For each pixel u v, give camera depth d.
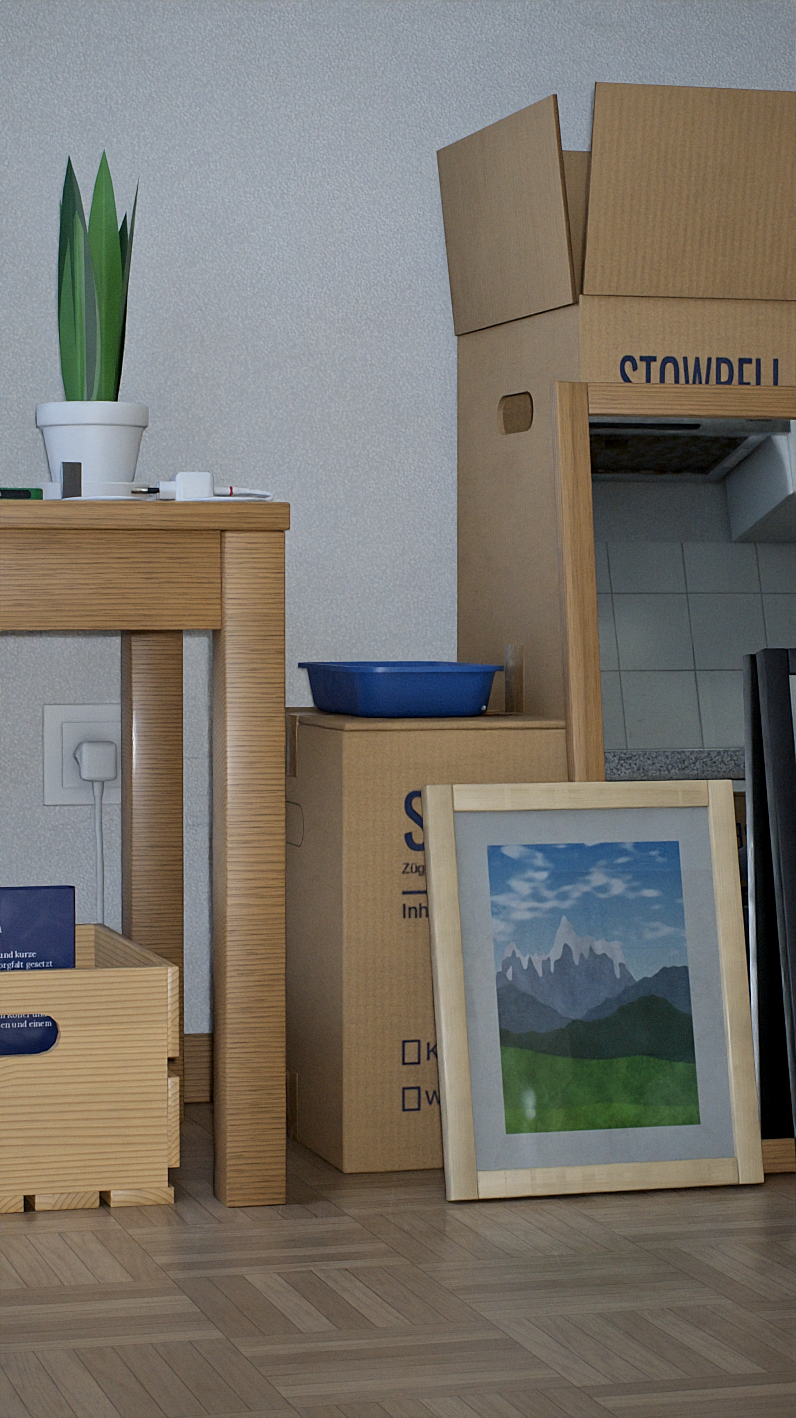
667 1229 2.086
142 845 2.488
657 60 2.693
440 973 2.197
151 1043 2.166
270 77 2.598
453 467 2.655
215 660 2.174
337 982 2.294
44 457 2.557
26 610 2.116
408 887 2.289
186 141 2.581
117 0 2.560
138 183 2.571
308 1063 2.382
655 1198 2.194
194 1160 2.342
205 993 2.612
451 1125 2.179
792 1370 1.706
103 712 2.572
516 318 2.456
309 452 2.620
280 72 2.601
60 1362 1.725
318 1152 2.355
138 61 2.567
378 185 2.628
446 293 2.648
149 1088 2.167
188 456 2.591
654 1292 1.898
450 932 2.205
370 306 2.630
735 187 2.330
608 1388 1.668
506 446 2.498
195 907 2.606
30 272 2.548
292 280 2.610
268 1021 2.161
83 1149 2.155
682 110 2.306
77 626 2.126
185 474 2.305
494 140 2.456
